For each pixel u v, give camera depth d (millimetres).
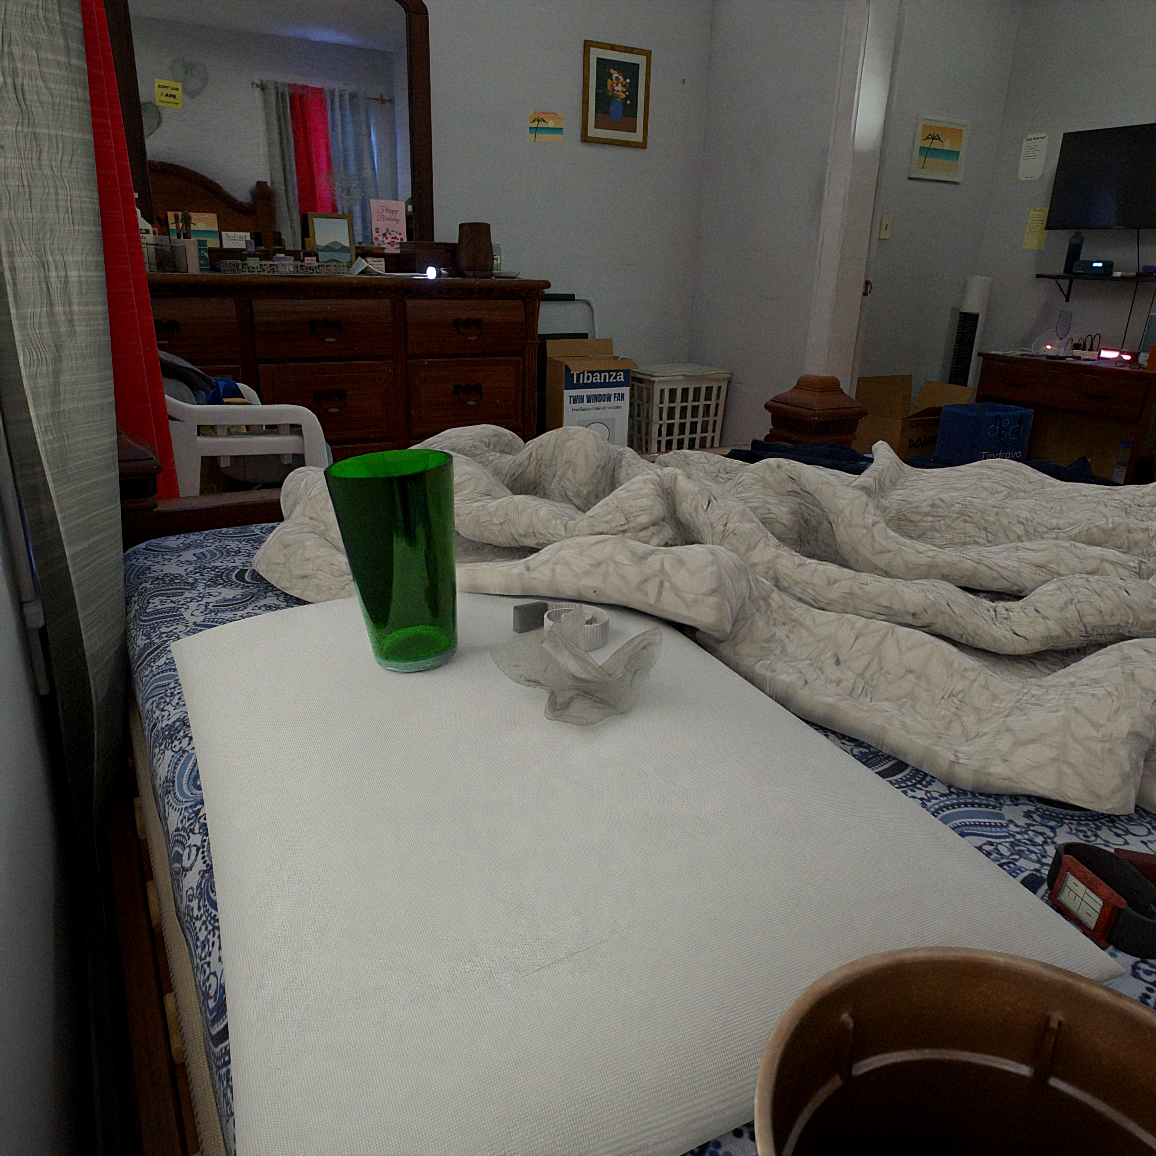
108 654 973
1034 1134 316
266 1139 359
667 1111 380
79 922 1042
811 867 476
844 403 1916
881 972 309
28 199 826
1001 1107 319
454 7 3125
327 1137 352
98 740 961
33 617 934
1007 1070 316
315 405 2854
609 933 426
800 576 925
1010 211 4634
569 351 3554
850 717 753
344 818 494
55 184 845
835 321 3295
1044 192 4463
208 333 2620
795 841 489
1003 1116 320
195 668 749
